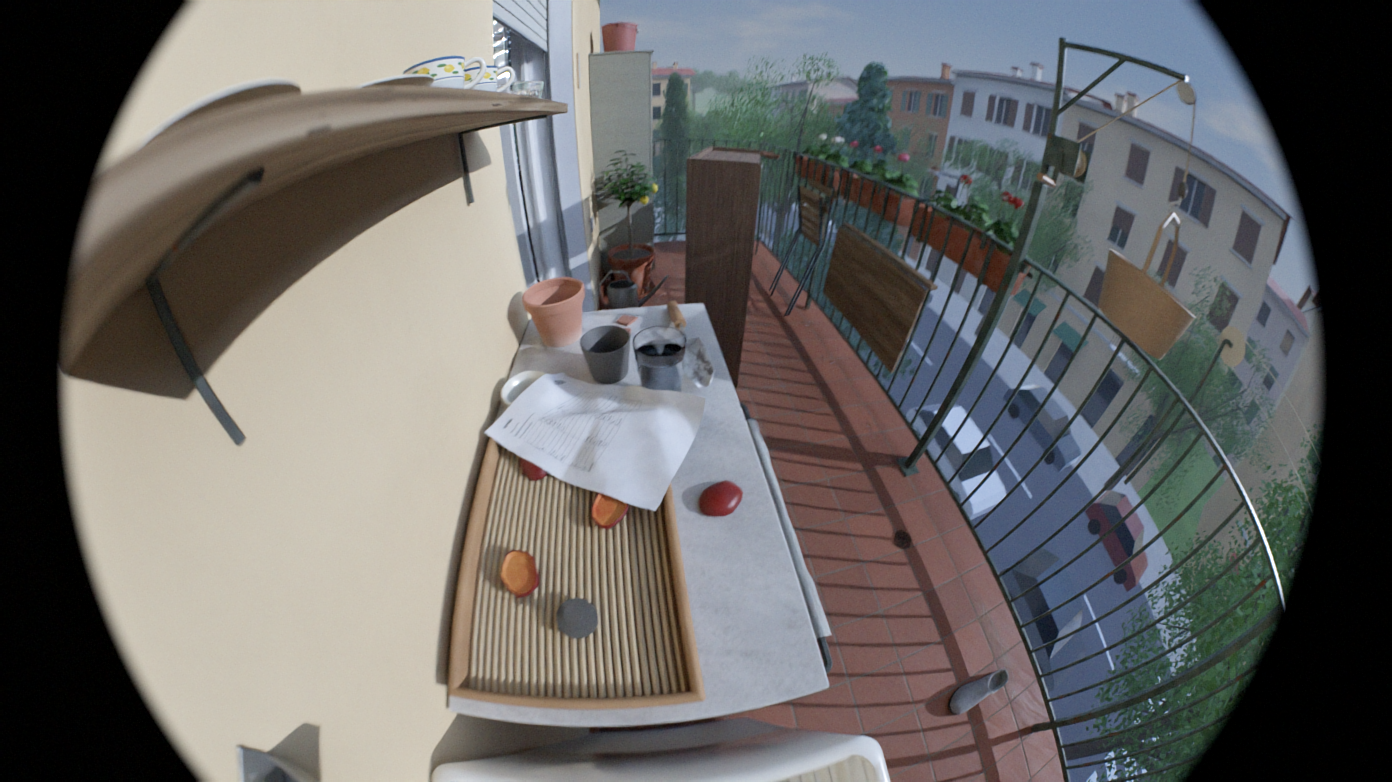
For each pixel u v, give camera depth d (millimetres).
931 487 1386
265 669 61
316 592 141
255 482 112
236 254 94
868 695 780
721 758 262
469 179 447
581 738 542
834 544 1220
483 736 268
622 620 336
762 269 3045
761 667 307
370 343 264
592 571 383
